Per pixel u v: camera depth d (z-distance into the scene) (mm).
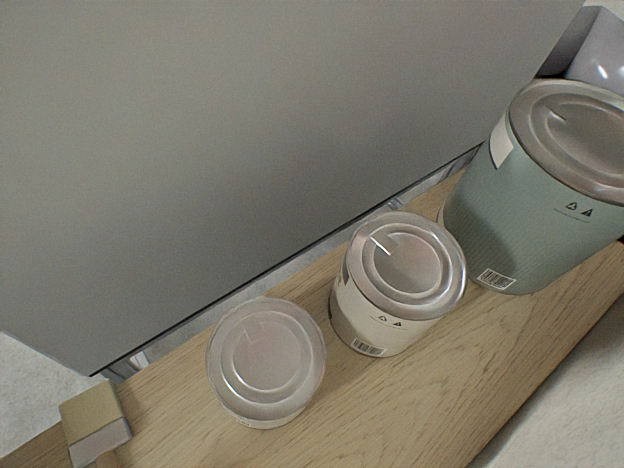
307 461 359
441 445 378
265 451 360
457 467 369
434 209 538
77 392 1365
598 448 239
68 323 558
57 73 305
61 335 569
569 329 459
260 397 320
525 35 798
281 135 542
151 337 760
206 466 350
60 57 298
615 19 1763
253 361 335
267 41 408
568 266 416
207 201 548
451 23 597
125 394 375
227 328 348
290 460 358
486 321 454
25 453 341
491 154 395
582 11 1782
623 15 1807
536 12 750
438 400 400
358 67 536
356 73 543
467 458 374
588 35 1807
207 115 432
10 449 1257
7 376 1371
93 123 355
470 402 403
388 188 968
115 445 344
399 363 417
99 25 299
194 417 370
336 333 425
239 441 363
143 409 369
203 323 1542
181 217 539
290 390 325
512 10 686
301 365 337
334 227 936
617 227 348
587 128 373
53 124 333
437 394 404
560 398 351
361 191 873
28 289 459
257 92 453
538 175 343
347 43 486
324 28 444
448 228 484
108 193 427
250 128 491
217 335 344
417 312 321
